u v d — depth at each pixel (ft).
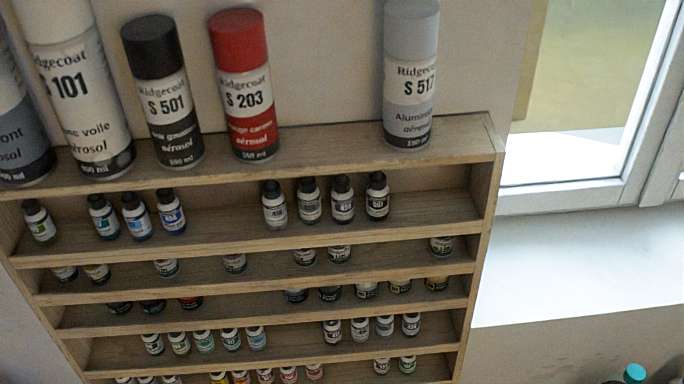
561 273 3.357
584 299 3.211
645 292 3.221
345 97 2.049
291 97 2.032
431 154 1.957
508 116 2.161
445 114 2.124
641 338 3.363
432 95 1.871
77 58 1.633
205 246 2.151
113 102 1.806
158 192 2.112
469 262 2.339
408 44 1.699
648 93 3.099
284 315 2.479
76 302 2.323
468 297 2.506
